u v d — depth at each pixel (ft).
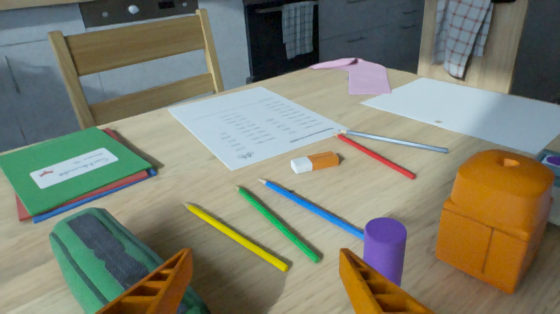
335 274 1.098
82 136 2.006
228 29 7.493
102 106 3.172
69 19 5.773
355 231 1.232
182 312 0.785
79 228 1.067
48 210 1.439
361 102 2.337
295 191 1.496
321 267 1.125
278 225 1.282
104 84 6.390
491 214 0.952
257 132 2.012
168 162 1.773
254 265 1.148
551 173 0.964
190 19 3.580
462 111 2.117
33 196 1.497
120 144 1.889
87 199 1.504
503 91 5.363
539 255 1.120
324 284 1.067
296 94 2.540
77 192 1.505
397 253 0.734
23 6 5.272
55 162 1.752
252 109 2.323
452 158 1.659
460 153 1.695
